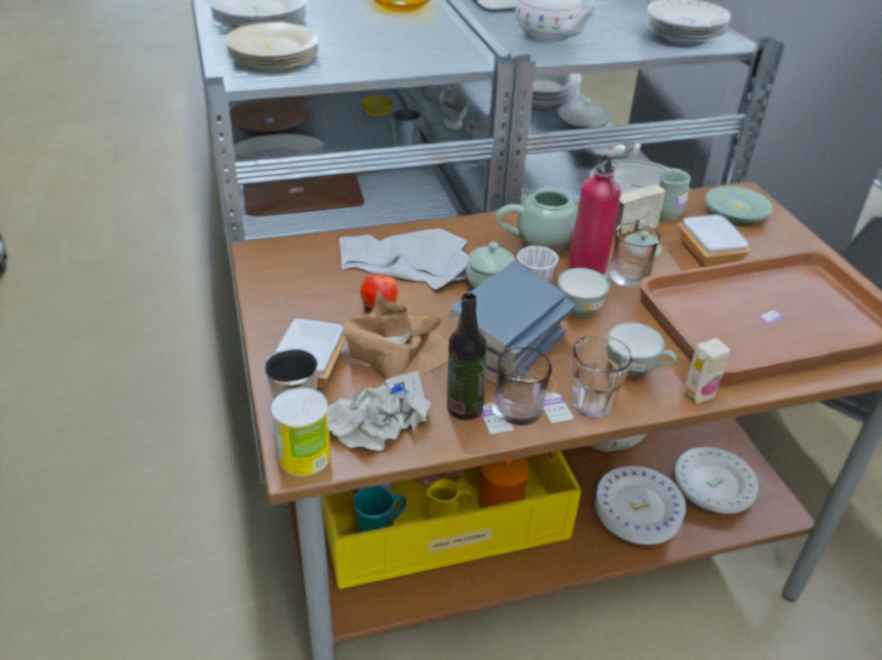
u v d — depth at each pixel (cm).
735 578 196.8
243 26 178.6
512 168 179.0
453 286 157.3
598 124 243.6
